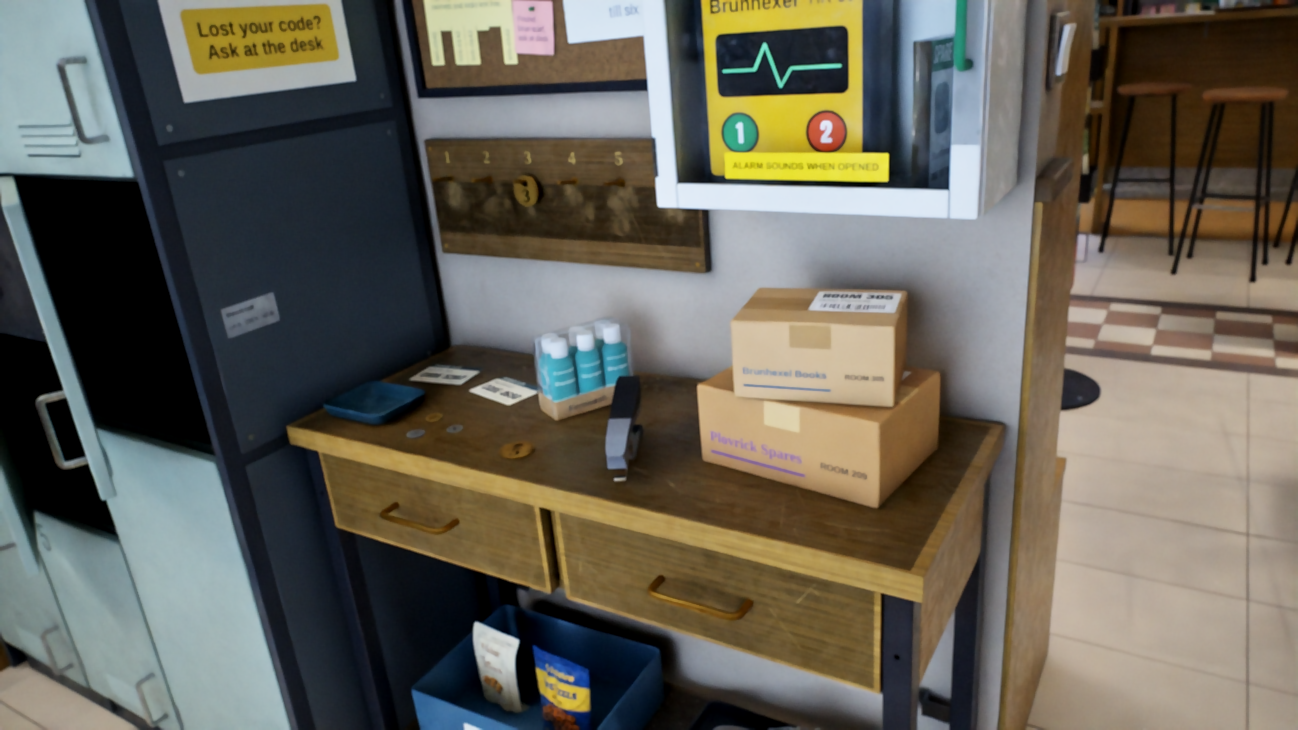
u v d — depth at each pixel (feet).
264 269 4.505
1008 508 4.191
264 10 4.331
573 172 4.717
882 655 3.298
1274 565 7.284
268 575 4.749
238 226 4.358
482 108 4.962
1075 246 10.178
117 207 5.122
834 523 3.371
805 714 5.281
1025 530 4.373
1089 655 6.484
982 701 4.626
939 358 4.112
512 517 4.048
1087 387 10.580
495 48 4.731
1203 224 17.198
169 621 5.409
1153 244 16.201
